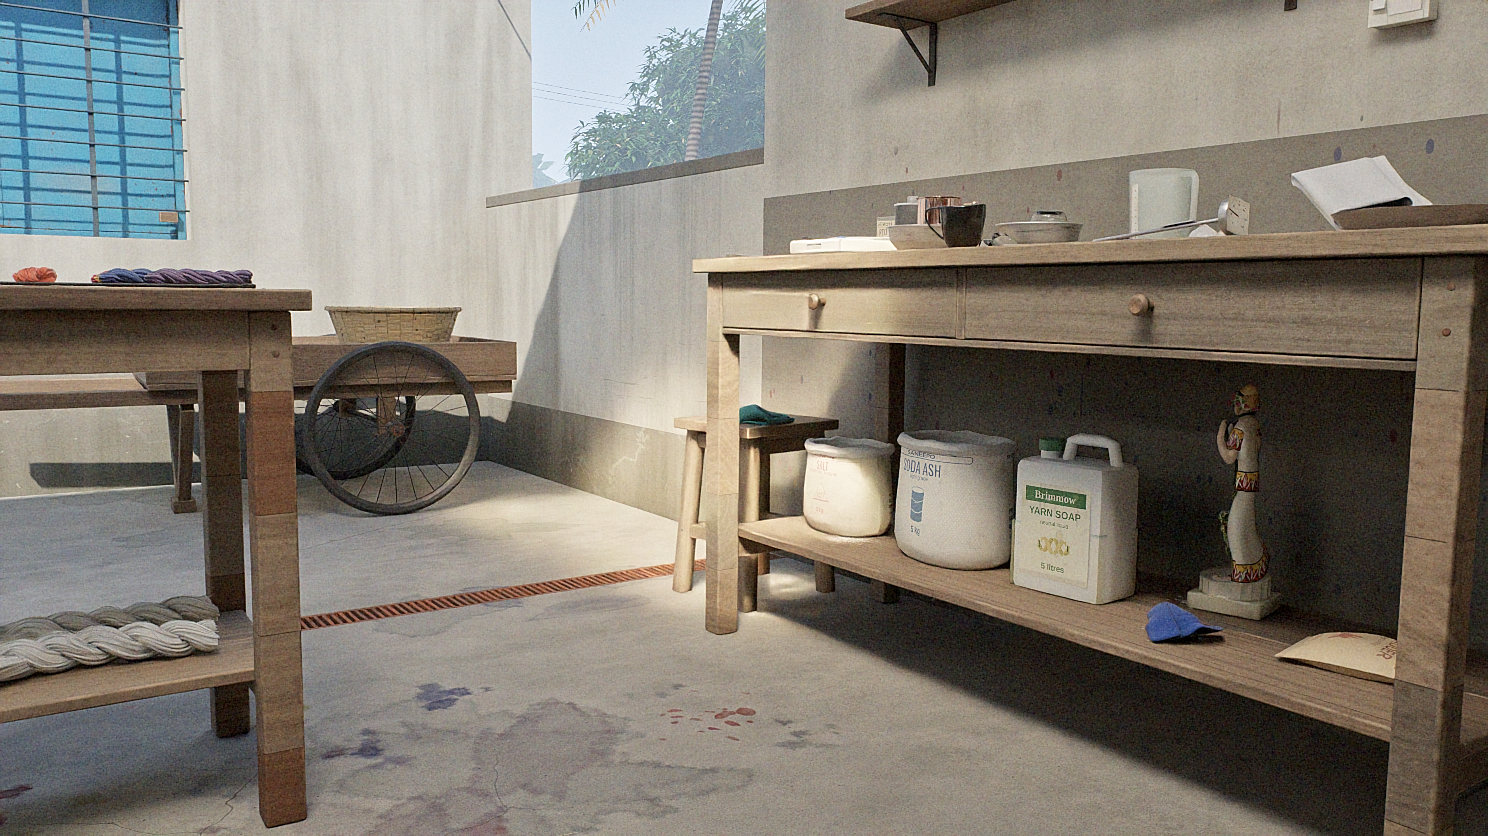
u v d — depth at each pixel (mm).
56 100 4282
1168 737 1957
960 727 1993
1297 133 1978
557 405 4544
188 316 1472
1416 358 1279
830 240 2256
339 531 3591
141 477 4374
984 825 1621
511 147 5111
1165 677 2255
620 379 4091
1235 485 1871
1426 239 1233
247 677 1604
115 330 1425
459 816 1631
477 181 5035
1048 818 1645
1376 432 1892
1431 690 1275
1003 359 2568
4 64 4179
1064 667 2327
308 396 3782
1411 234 1245
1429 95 1798
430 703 2083
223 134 4431
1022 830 1607
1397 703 1307
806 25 3100
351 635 2494
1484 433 1756
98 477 4291
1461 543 1258
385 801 1677
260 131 4506
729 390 2477
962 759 1854
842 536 2450
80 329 1404
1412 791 1298
